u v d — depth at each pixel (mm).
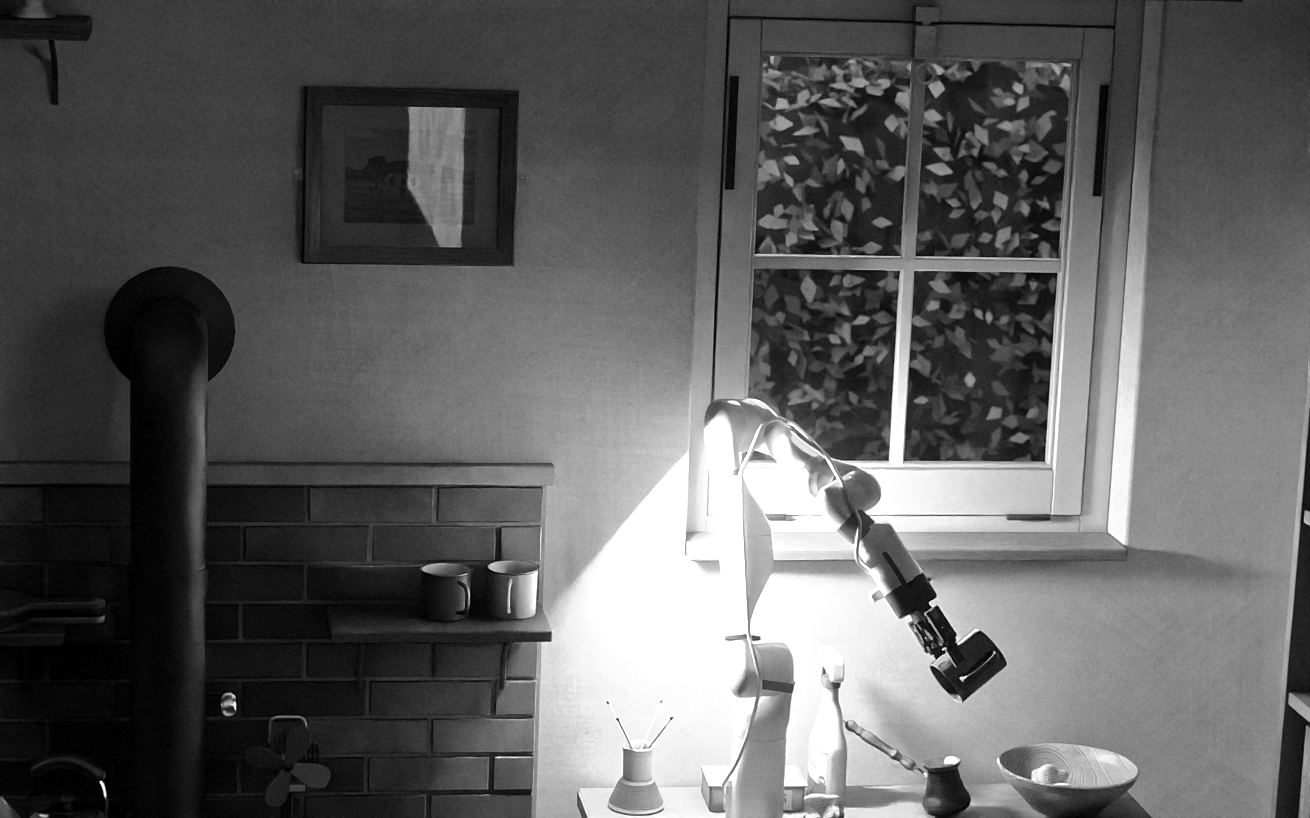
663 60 5097
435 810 5295
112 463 5083
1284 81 5261
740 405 5100
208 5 4969
